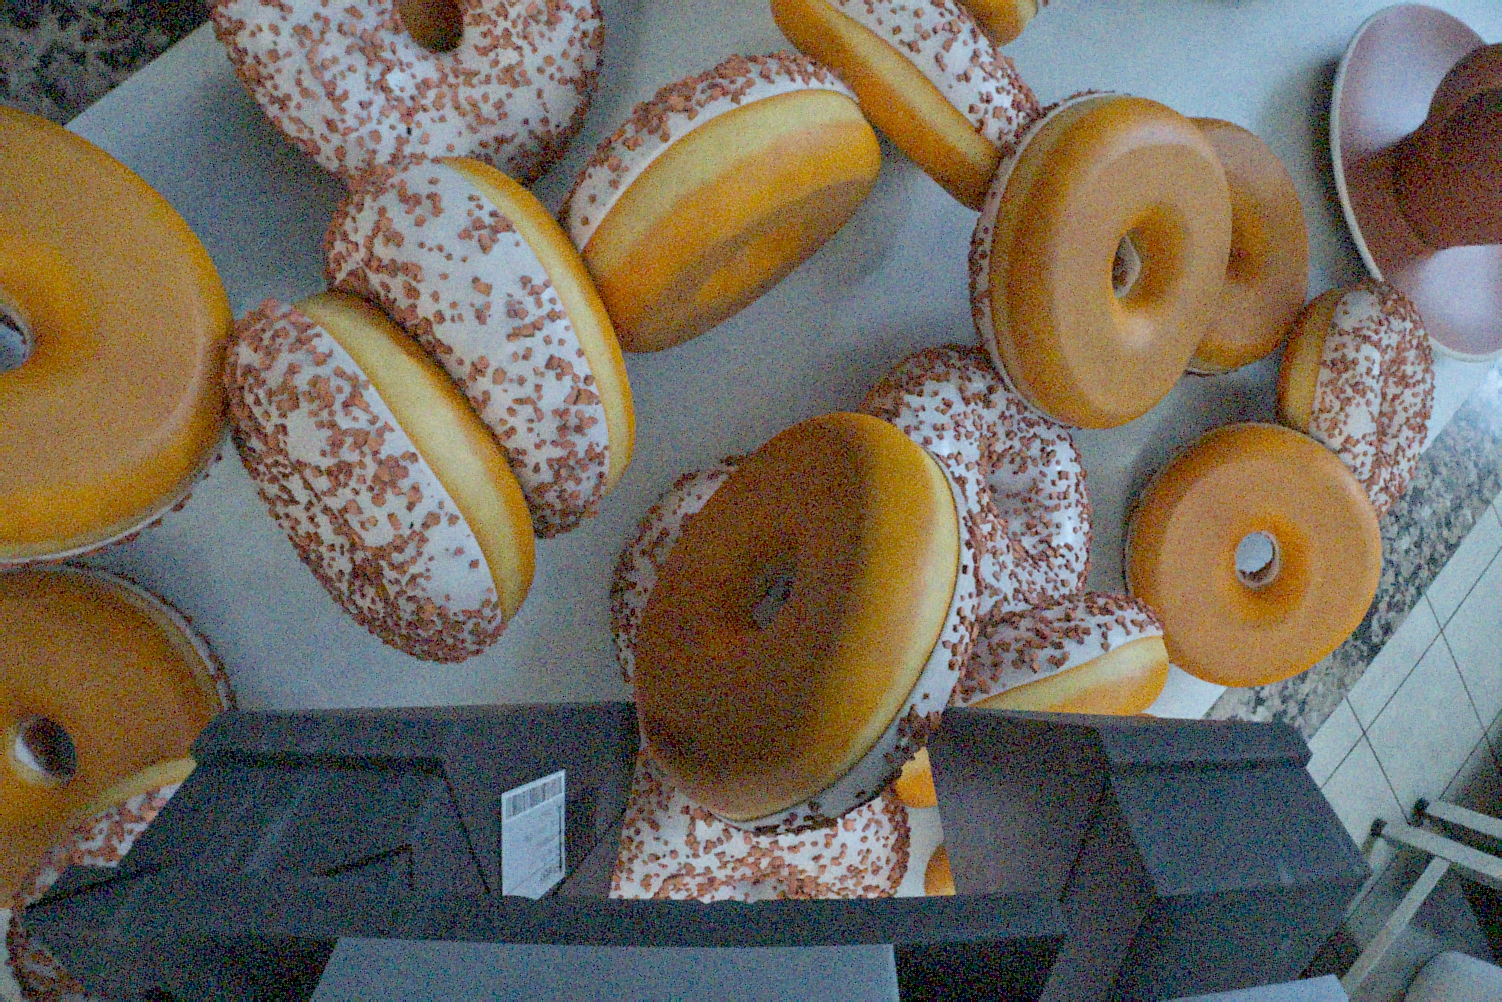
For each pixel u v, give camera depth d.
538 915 0.050
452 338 0.135
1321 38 0.283
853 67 0.159
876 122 0.170
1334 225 0.290
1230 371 0.264
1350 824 1.415
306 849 0.055
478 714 0.077
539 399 0.143
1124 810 0.071
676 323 0.184
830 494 0.147
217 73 0.174
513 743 0.081
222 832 0.054
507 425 0.146
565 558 0.216
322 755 0.060
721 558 0.167
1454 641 1.471
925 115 0.165
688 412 0.223
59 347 0.115
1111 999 0.073
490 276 0.132
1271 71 0.276
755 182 0.144
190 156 0.174
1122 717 0.102
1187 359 0.216
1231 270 0.245
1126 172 0.170
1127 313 0.200
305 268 0.186
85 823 0.133
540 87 0.169
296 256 0.185
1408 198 0.285
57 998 0.132
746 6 0.216
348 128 0.151
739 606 0.166
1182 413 0.273
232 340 0.137
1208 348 0.243
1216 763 0.076
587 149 0.206
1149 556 0.244
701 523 0.175
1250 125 0.274
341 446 0.126
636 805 0.174
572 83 0.174
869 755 0.133
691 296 0.171
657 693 0.158
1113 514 0.268
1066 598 0.194
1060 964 0.085
